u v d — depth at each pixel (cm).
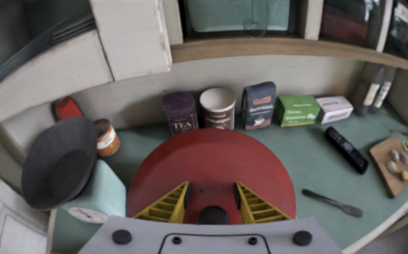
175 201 11.5
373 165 39.9
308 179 41.4
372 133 48.2
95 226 36.0
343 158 43.8
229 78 51.0
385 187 33.9
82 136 31.9
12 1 16.9
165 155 17.7
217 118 46.9
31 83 11.8
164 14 12.5
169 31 13.6
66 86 13.2
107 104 52.0
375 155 40.2
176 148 17.9
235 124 56.2
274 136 51.9
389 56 15.4
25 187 20.9
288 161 45.8
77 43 10.8
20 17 22.8
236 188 14.2
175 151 17.7
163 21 11.8
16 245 40.0
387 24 11.9
